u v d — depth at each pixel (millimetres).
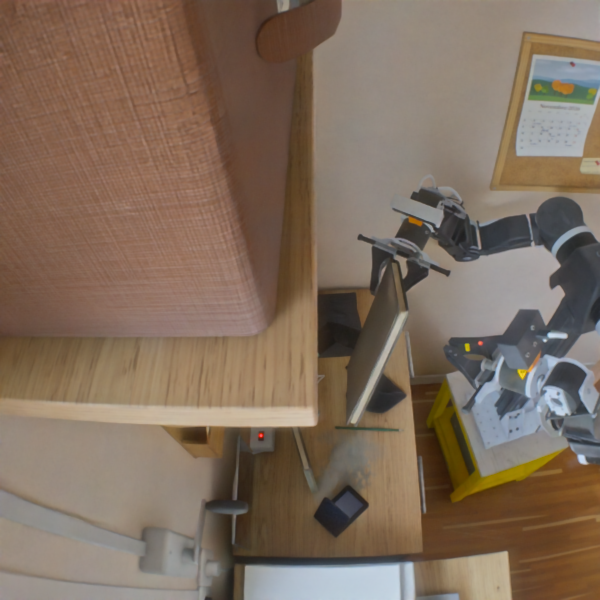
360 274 1361
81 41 91
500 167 993
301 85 331
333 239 1238
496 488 1672
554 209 873
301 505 1051
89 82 101
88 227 146
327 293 1400
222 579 935
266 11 190
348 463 1102
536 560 1479
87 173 126
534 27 709
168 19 90
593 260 757
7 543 306
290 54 176
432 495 1690
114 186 131
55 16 84
